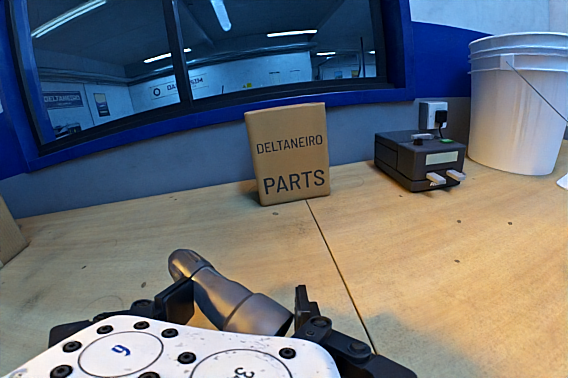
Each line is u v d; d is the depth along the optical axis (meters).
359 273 0.238
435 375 0.112
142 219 0.457
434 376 0.111
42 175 0.537
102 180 0.572
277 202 0.440
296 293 0.119
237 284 0.140
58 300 0.219
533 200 0.267
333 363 0.054
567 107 0.258
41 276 0.267
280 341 0.064
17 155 0.496
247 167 0.604
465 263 0.205
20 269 0.282
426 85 0.554
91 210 0.556
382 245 0.276
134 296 0.237
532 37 0.247
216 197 0.524
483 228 0.249
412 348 0.139
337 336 0.081
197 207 0.483
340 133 0.591
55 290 0.238
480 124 0.444
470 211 0.295
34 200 0.565
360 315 0.186
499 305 0.141
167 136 0.548
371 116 0.579
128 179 0.581
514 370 0.086
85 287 0.249
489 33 0.490
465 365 0.109
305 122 0.385
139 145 0.547
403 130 0.604
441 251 0.236
